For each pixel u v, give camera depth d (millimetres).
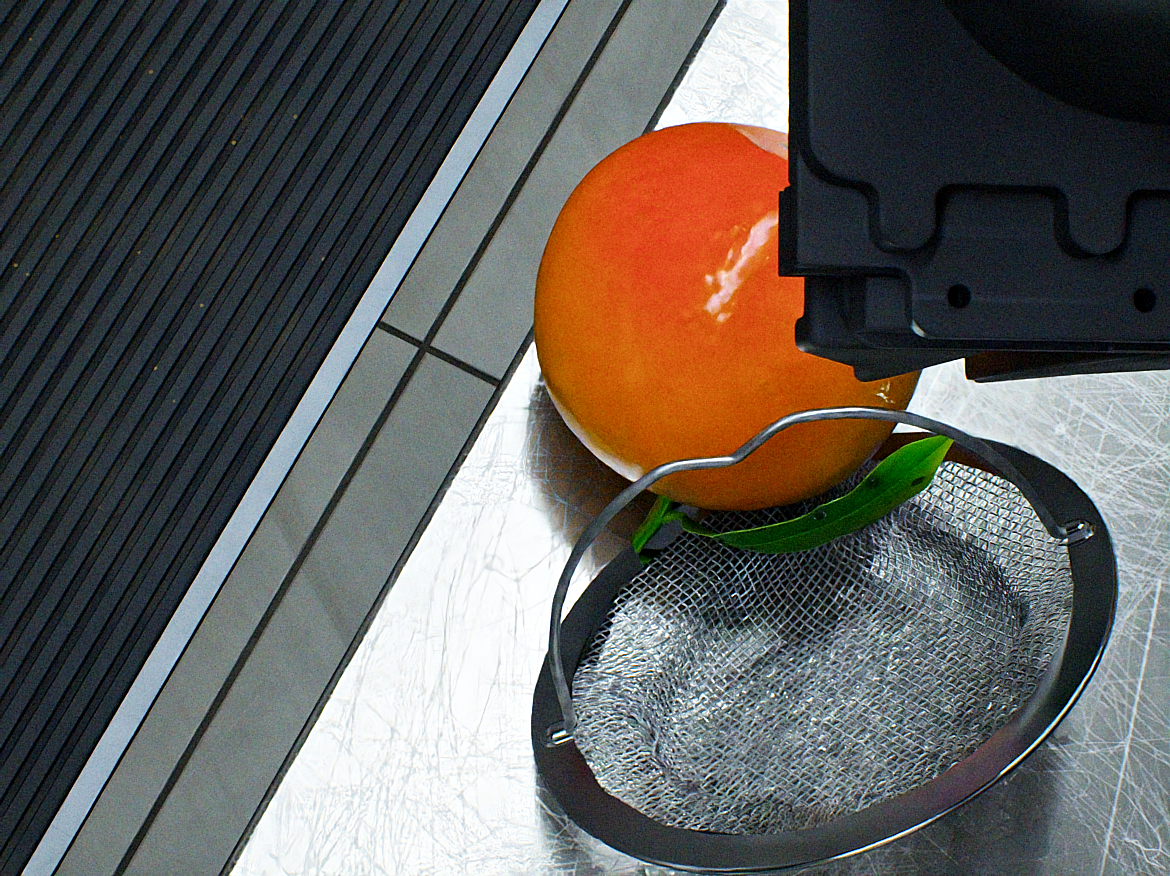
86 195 1548
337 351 1517
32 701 1447
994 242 276
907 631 521
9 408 1503
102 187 1548
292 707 1447
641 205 488
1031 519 500
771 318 478
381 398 1508
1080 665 463
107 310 1522
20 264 1531
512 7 1595
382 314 1528
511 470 545
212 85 1574
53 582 1468
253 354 1515
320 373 1512
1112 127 272
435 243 1540
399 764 524
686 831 469
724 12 581
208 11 1590
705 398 483
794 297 479
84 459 1492
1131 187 272
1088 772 526
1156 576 540
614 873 518
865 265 274
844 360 315
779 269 283
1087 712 530
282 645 1459
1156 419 552
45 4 1590
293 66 1577
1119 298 277
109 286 1529
